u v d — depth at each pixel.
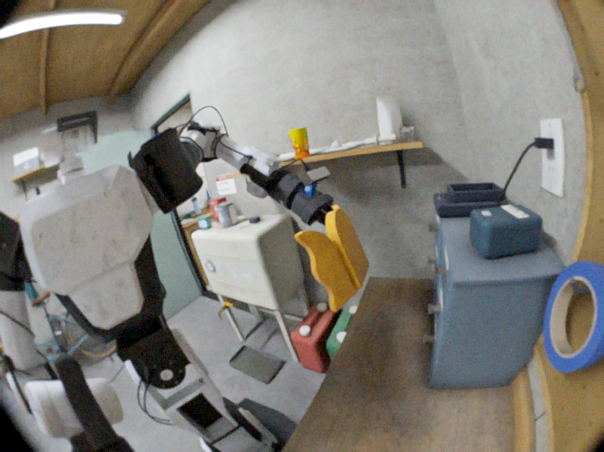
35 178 0.868
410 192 0.960
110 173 0.246
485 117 0.494
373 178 1.018
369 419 0.286
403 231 1.038
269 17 0.908
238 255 1.095
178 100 1.433
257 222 1.188
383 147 0.709
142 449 0.492
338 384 0.383
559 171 0.180
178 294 2.036
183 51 1.246
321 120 1.027
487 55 0.339
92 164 1.235
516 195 0.364
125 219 0.257
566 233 0.174
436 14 0.593
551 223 0.219
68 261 0.177
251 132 1.228
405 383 0.344
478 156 0.642
